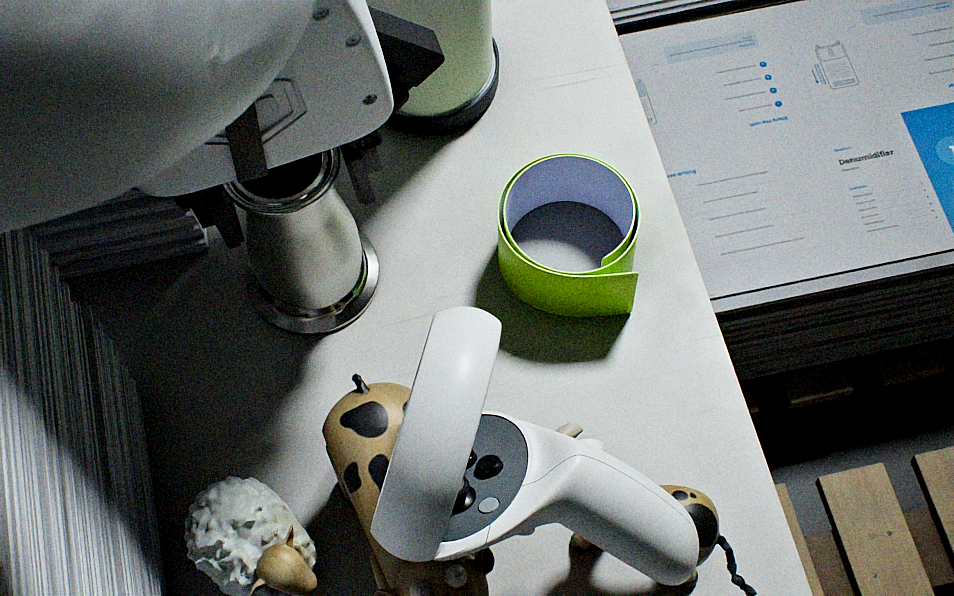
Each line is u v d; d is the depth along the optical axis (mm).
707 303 606
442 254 623
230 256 626
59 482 422
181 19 208
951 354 1545
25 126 187
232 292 617
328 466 576
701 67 1335
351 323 608
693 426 579
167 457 581
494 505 453
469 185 640
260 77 255
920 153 1279
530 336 602
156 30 202
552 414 584
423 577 469
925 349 1397
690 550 466
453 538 447
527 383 591
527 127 654
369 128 478
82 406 485
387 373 596
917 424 1507
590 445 464
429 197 637
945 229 1240
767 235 1244
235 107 250
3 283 406
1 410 373
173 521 567
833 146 1287
